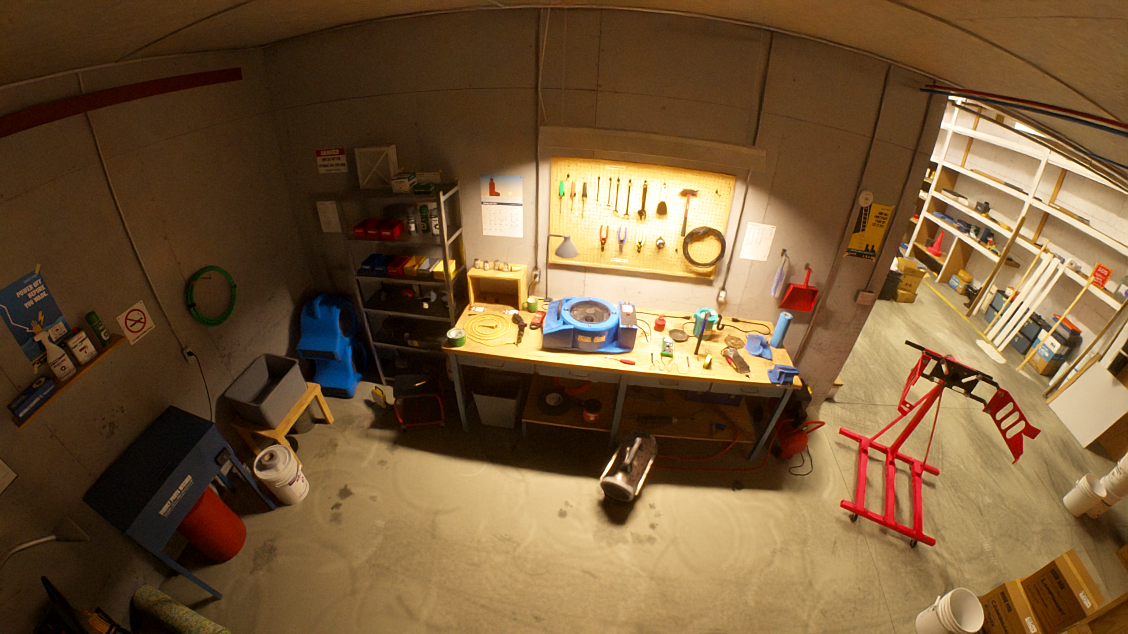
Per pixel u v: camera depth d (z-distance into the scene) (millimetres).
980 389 3378
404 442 2941
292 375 2577
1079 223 2809
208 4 917
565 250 2396
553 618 1906
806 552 2152
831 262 2541
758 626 1788
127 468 1418
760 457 2868
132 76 1299
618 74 2122
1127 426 2023
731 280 2770
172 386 1909
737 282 2770
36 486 961
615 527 2419
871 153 2057
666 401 3132
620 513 2509
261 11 1223
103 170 1289
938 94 1716
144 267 1642
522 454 2918
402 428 2969
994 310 4568
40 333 1009
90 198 1247
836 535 2223
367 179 2584
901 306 5016
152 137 1543
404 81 2288
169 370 1885
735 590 1999
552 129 1952
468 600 1970
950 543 1974
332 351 2961
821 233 2440
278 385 2411
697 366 2448
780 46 1842
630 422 2945
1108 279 2616
